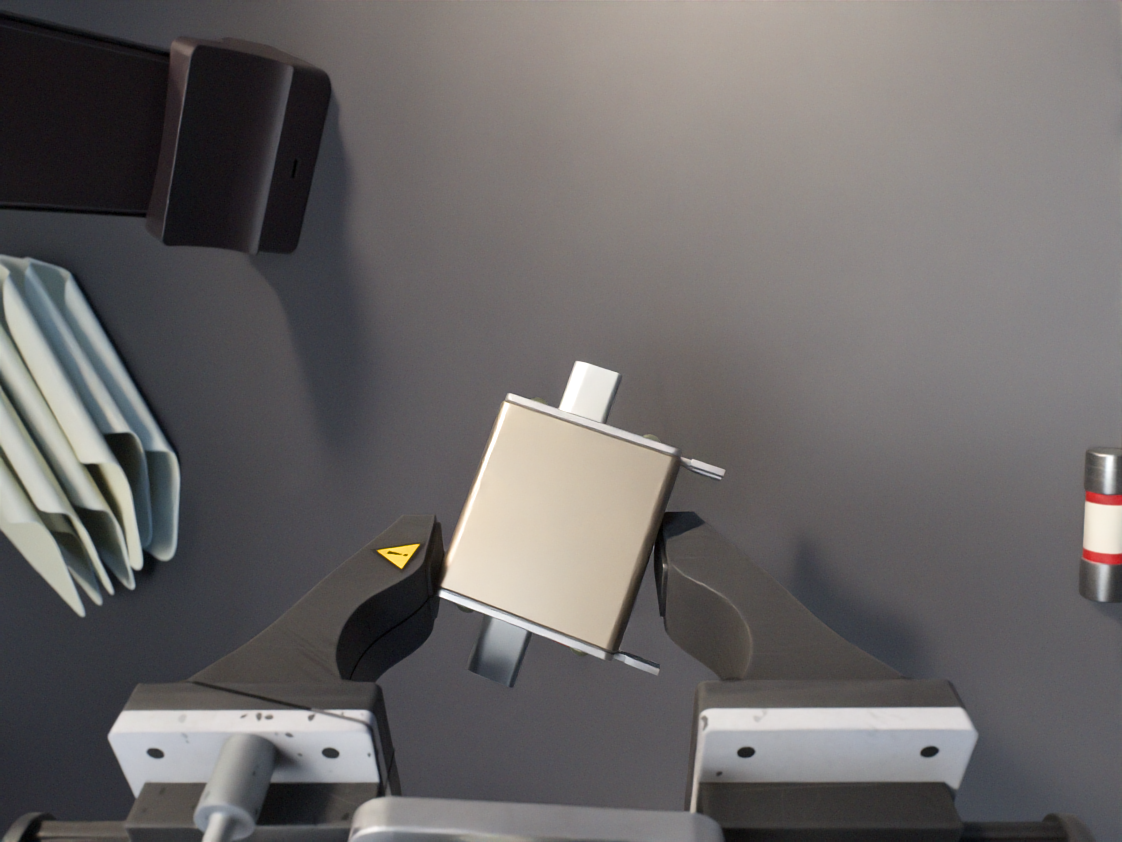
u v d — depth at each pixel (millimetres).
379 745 139
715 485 277
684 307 274
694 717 142
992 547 232
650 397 286
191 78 307
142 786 141
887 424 243
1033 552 226
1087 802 227
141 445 443
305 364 387
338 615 171
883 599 251
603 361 295
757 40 249
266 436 411
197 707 137
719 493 277
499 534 192
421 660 370
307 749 135
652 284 280
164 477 468
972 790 244
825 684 138
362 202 351
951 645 242
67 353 456
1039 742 232
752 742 132
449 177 323
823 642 159
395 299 348
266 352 402
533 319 309
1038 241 215
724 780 137
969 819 246
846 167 239
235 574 443
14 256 534
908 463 241
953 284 228
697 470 206
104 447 423
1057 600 224
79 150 297
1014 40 212
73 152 296
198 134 322
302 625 168
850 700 135
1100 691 222
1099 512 208
